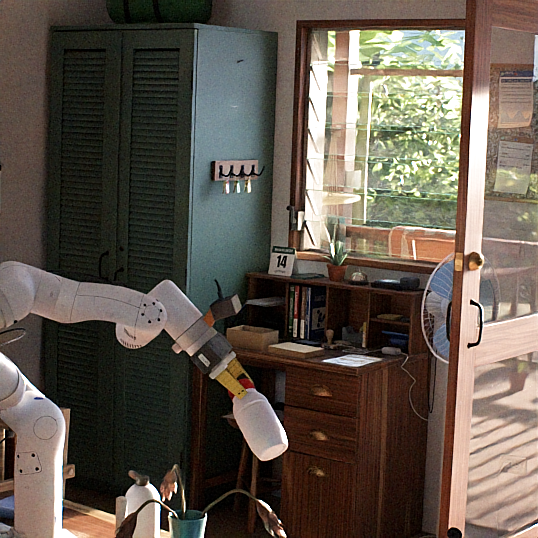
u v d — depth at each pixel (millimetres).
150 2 5576
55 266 5786
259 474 5313
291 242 5690
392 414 5108
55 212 5763
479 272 4277
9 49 5593
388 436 5101
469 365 4286
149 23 5390
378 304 5326
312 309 5465
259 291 5679
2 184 5640
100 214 5606
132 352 5557
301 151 5664
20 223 5743
